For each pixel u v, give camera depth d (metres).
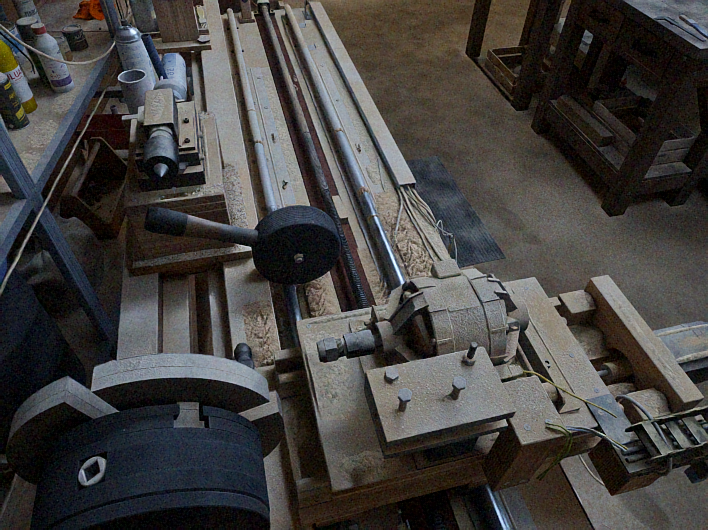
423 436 0.507
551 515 0.773
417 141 2.867
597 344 0.862
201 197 0.909
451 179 2.631
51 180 2.216
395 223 1.193
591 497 1.564
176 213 0.847
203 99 1.517
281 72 1.719
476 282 0.641
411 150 2.806
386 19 4.027
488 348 0.620
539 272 2.202
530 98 3.069
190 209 0.923
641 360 0.788
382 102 3.151
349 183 1.304
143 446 0.403
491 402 0.525
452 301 0.622
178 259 0.988
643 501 1.559
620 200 2.387
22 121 1.500
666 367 0.756
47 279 1.700
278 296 1.045
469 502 0.776
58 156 1.459
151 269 0.984
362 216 1.218
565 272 2.205
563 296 0.887
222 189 0.923
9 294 1.256
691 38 1.863
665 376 0.746
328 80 1.682
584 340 0.868
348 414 0.686
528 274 2.192
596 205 2.519
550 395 0.673
